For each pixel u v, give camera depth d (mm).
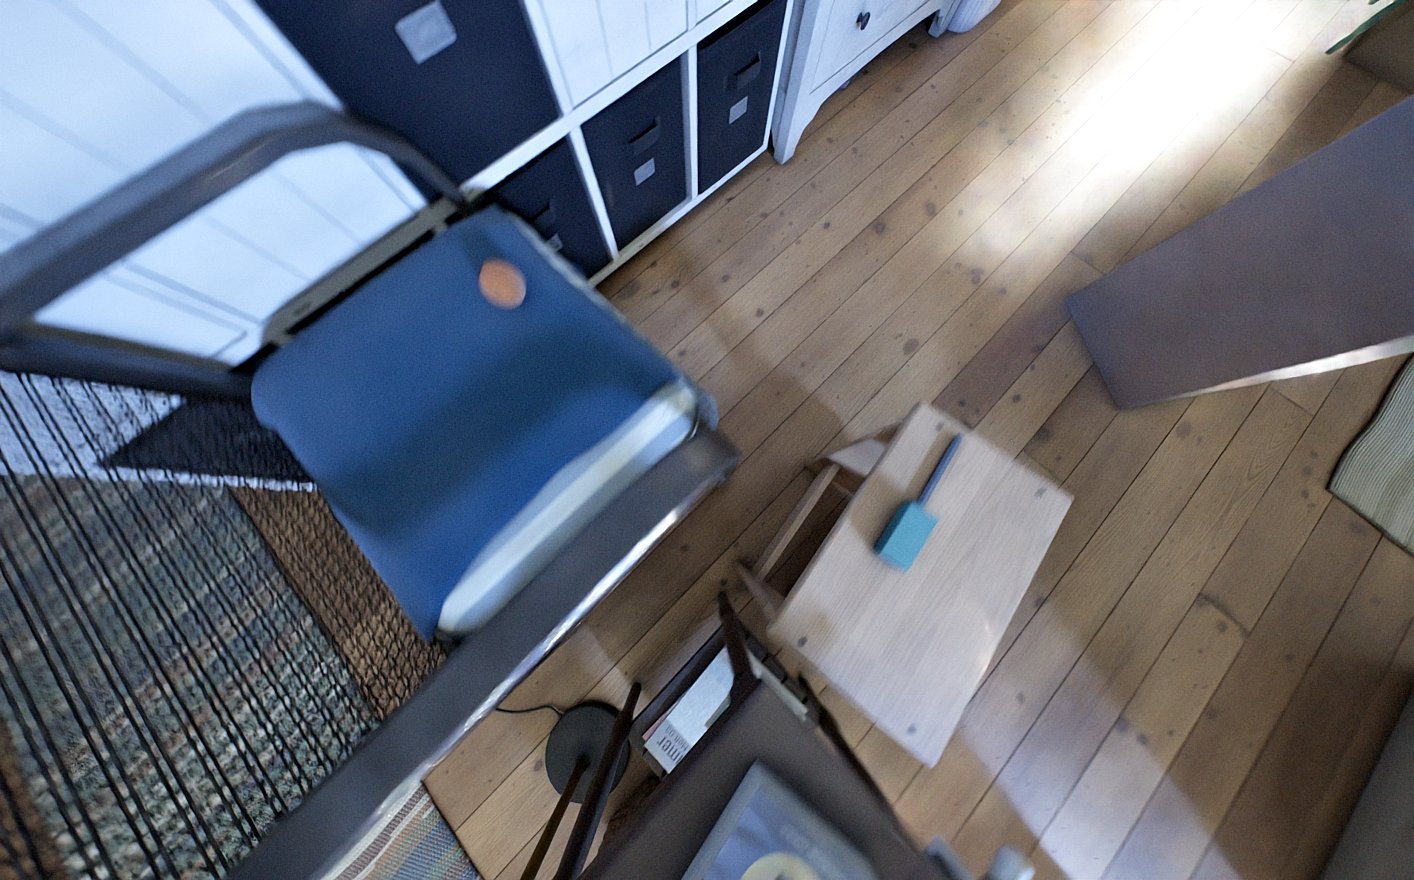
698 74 725
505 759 735
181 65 332
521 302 425
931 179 1083
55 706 233
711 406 508
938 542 390
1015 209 1054
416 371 402
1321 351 609
